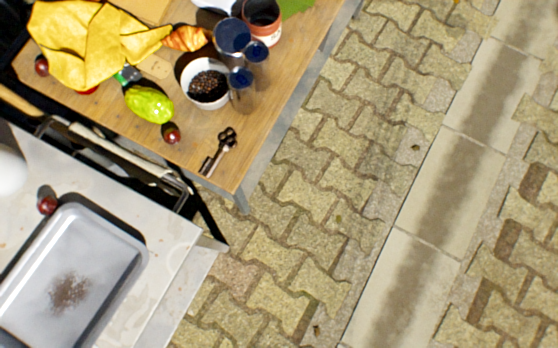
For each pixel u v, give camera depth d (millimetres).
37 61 1047
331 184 1834
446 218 1810
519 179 1859
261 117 1062
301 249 1764
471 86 1963
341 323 1699
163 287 899
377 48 2005
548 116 1928
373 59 1988
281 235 1778
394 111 1921
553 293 1737
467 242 1782
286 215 1796
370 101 1935
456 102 1940
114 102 1066
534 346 1687
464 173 1861
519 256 1771
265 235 1774
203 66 1069
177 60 1098
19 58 1091
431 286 1738
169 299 1517
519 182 1855
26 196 943
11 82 1877
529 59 2003
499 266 1760
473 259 1766
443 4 2065
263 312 1700
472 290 1739
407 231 1793
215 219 1788
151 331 1490
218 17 1131
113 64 1017
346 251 1769
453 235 1791
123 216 935
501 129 1913
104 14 1064
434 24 2037
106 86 1076
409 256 1767
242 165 1030
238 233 1775
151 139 1043
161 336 1486
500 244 1786
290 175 1841
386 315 1708
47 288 894
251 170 1619
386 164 1861
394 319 1705
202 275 1538
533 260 1768
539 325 1707
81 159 1834
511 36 2032
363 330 1691
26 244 918
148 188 1819
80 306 886
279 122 1670
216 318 1691
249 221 1788
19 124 1881
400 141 1891
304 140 1885
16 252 913
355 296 1725
